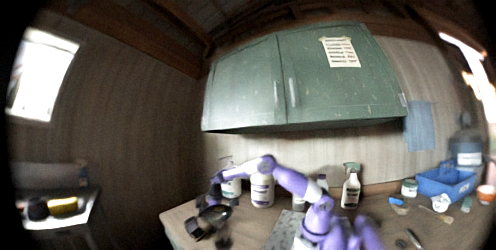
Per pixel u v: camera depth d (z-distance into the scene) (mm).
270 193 517
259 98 441
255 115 432
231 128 489
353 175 378
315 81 345
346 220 270
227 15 1192
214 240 246
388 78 203
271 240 256
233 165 680
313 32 356
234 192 612
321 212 207
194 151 1114
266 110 420
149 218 500
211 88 601
